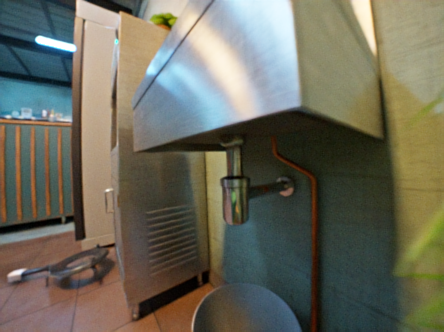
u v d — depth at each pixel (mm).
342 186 365
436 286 246
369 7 302
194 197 788
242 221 332
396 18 280
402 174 283
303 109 87
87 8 1152
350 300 346
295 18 84
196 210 791
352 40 170
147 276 638
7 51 3547
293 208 465
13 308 652
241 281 638
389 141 298
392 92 291
